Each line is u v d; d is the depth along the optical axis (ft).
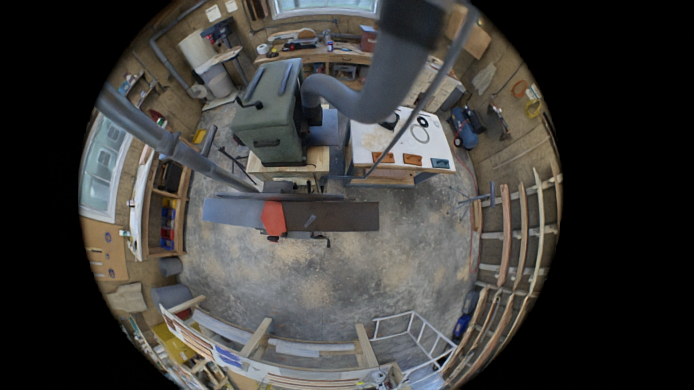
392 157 2.711
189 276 4.477
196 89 5.121
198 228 5.069
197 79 4.502
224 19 2.074
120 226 1.610
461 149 5.564
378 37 0.428
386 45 0.427
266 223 2.429
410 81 0.580
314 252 4.775
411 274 4.362
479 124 3.595
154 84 2.061
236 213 2.537
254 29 3.377
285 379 1.396
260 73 1.830
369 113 1.003
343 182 5.298
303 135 2.593
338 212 2.485
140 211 2.362
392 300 4.150
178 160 1.508
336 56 4.269
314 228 2.435
